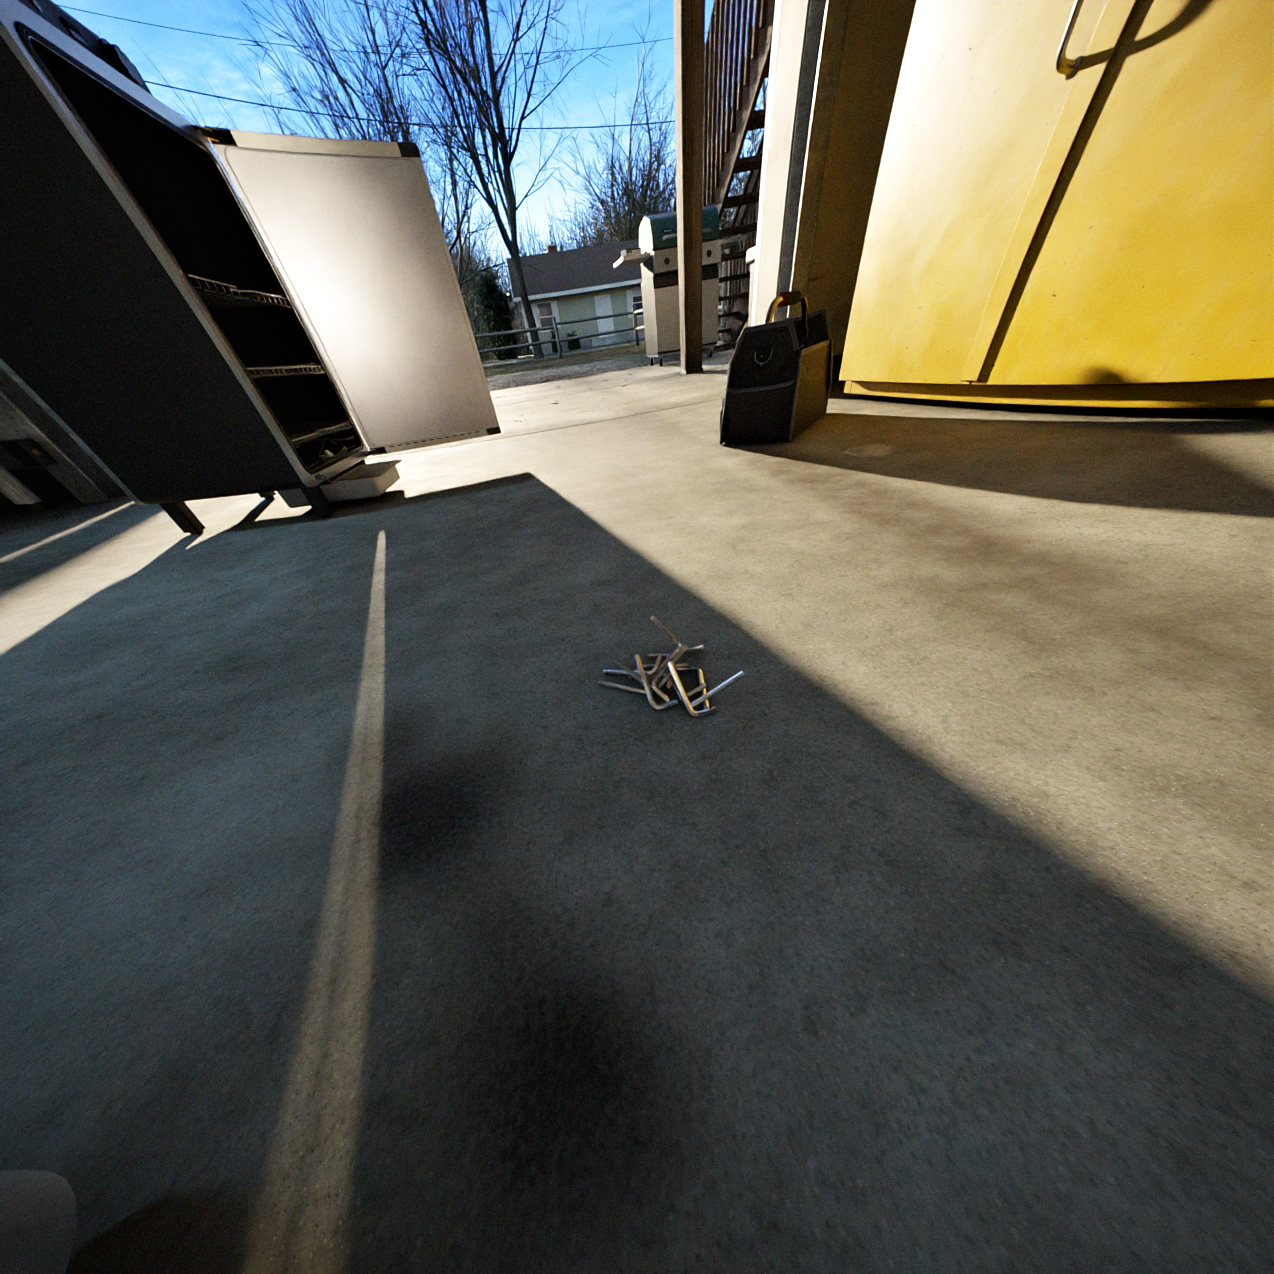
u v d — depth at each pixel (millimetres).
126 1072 257
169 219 1132
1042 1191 188
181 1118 238
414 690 496
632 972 250
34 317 905
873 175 1655
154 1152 231
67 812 417
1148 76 838
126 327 919
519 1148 207
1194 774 313
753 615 533
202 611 753
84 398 971
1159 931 247
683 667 439
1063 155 931
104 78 881
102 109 945
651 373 4050
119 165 1090
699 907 272
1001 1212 185
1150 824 289
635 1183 196
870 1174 192
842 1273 178
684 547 731
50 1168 237
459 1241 193
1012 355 1049
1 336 917
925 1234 182
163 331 926
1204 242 795
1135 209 856
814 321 1383
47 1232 183
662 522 843
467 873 310
